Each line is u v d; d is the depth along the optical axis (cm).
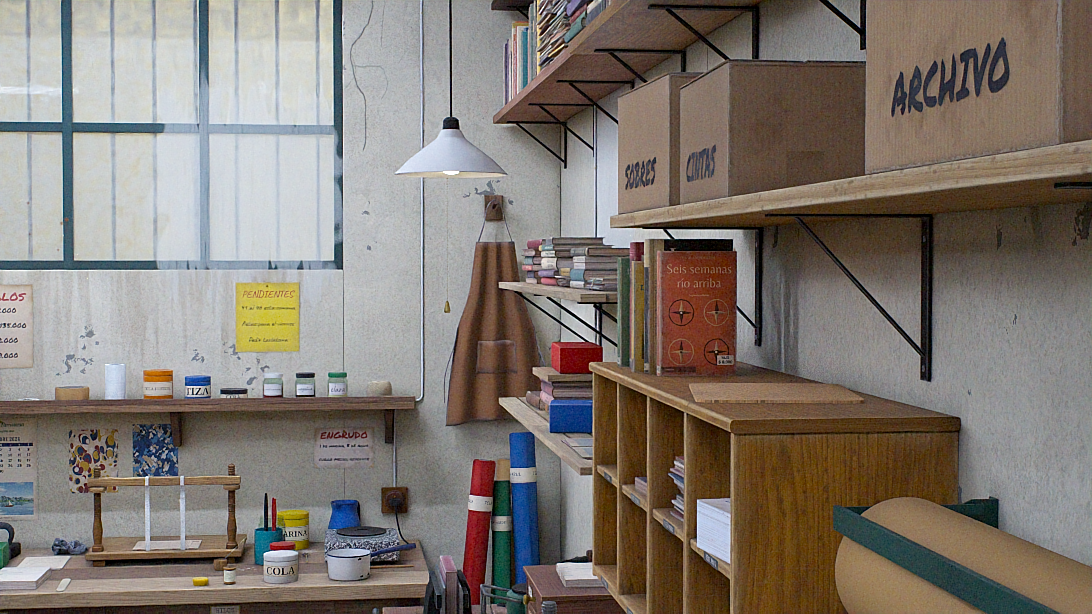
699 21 293.4
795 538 185.9
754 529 185.2
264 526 480.5
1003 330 175.4
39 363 502.4
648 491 235.3
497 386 514.4
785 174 203.9
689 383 237.6
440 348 518.9
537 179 521.4
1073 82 110.9
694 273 252.5
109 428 505.8
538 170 521.4
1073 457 158.8
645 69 367.5
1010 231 173.5
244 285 509.8
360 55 512.7
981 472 181.6
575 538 492.9
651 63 356.3
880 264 215.1
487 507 498.3
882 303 214.4
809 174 204.2
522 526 501.0
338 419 515.3
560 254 384.7
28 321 501.4
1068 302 159.8
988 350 179.5
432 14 515.3
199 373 509.0
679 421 235.5
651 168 253.2
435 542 520.6
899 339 207.9
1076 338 158.1
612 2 285.4
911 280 203.5
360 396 516.0
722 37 302.7
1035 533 167.6
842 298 231.3
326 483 515.4
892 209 177.9
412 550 500.0
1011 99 118.2
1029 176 112.5
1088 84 111.1
